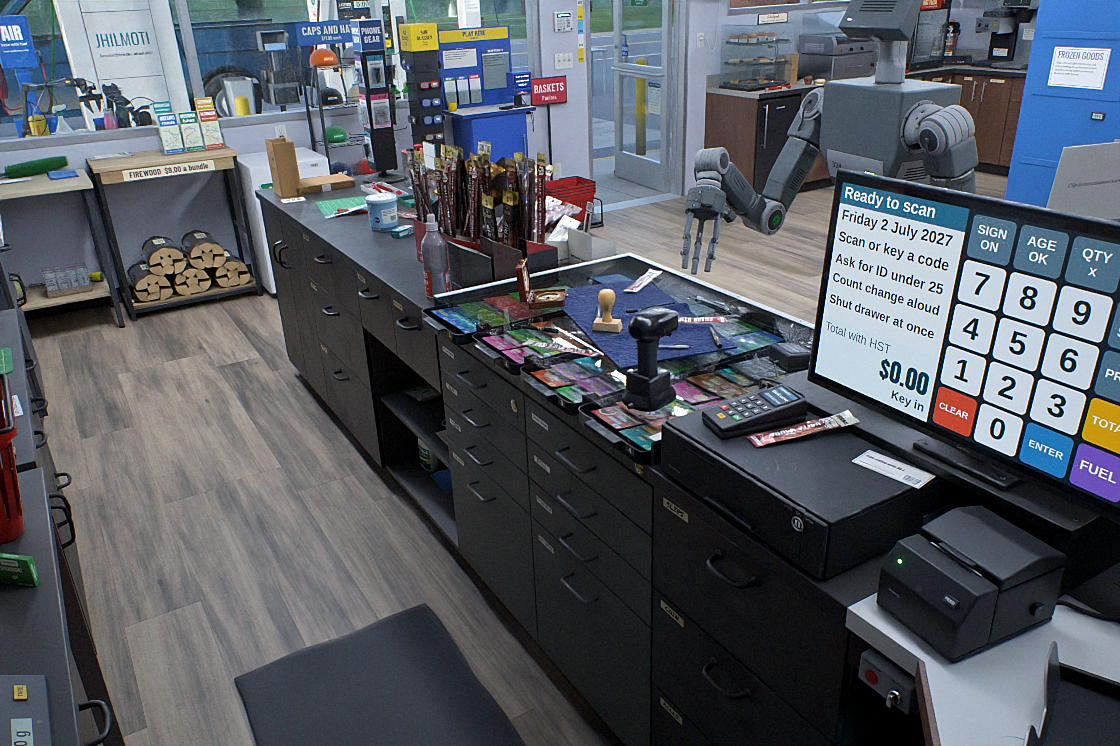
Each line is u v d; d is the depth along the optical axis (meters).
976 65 8.080
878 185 1.462
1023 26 7.886
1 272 3.709
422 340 2.690
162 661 2.641
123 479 3.632
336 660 2.601
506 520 2.461
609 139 10.567
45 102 10.735
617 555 1.942
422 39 5.729
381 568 3.016
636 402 1.819
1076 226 1.200
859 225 1.509
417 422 3.129
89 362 4.791
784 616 1.476
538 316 2.429
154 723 2.421
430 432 3.056
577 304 2.410
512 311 2.490
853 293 1.547
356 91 5.807
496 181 3.493
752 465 1.490
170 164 5.169
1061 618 1.282
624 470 1.823
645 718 2.019
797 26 7.809
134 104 9.663
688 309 2.330
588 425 1.831
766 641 1.538
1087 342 1.215
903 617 1.270
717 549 1.594
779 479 1.446
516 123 6.344
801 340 2.215
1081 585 1.347
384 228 3.384
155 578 3.014
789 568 1.415
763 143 7.214
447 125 6.433
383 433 3.400
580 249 2.863
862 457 1.498
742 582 1.514
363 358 3.304
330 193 4.042
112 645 2.715
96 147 5.331
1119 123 4.658
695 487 1.598
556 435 2.057
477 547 2.726
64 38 9.337
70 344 5.046
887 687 1.273
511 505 2.402
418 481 3.336
